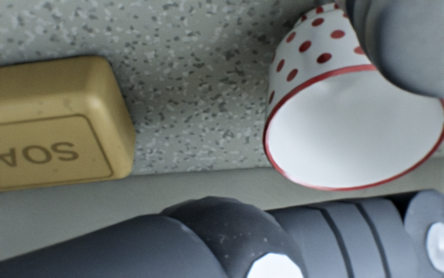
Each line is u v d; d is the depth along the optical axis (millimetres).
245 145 290
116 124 241
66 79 231
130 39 239
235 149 292
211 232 84
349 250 98
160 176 310
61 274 68
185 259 77
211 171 309
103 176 256
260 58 247
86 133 235
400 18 98
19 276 67
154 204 298
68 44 241
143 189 305
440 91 111
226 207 89
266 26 235
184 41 240
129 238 78
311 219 97
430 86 110
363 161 230
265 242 85
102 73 234
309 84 184
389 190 291
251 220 87
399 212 112
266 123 198
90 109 225
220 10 229
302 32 206
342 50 188
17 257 74
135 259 74
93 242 77
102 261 72
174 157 296
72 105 225
